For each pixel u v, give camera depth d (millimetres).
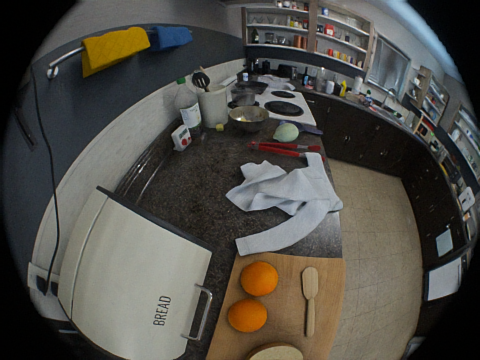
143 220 170
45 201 72
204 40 487
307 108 754
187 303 169
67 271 63
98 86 155
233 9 580
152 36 201
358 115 1105
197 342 141
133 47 148
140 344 62
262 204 329
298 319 163
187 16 284
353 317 540
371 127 1131
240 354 118
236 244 292
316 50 978
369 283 714
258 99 823
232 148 496
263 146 461
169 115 470
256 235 299
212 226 320
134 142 336
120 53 126
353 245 1008
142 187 381
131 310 92
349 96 1033
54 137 84
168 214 338
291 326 155
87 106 148
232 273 236
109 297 83
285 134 458
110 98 205
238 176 414
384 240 948
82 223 126
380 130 1095
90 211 143
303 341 125
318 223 307
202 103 498
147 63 268
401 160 1207
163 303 132
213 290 227
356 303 628
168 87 406
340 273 211
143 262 143
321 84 1044
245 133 555
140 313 98
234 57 981
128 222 156
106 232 132
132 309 94
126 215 159
